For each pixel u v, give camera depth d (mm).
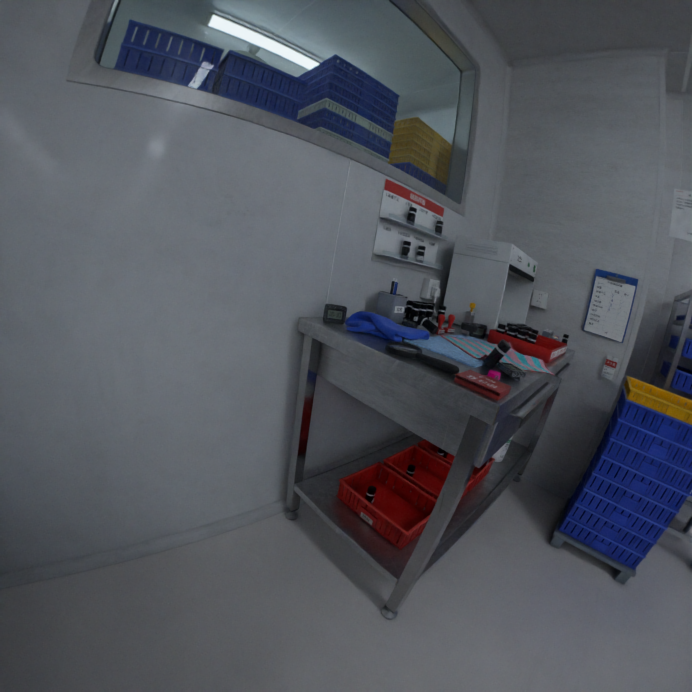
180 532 840
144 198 544
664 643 450
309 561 888
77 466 577
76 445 569
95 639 424
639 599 642
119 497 674
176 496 805
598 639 541
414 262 1140
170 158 548
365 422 1325
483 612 715
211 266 706
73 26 290
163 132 514
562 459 1357
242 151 651
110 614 504
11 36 224
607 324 1172
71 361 529
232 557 835
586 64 986
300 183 788
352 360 819
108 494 649
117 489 666
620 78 883
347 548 971
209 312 739
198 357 753
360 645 607
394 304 1005
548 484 1403
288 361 956
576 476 1287
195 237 655
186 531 856
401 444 1381
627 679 389
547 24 887
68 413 543
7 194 343
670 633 474
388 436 1495
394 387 718
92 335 552
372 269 1075
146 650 455
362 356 712
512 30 1021
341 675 515
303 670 516
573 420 1322
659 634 486
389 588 814
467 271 1212
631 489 785
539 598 743
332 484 1045
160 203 572
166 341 682
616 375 1153
